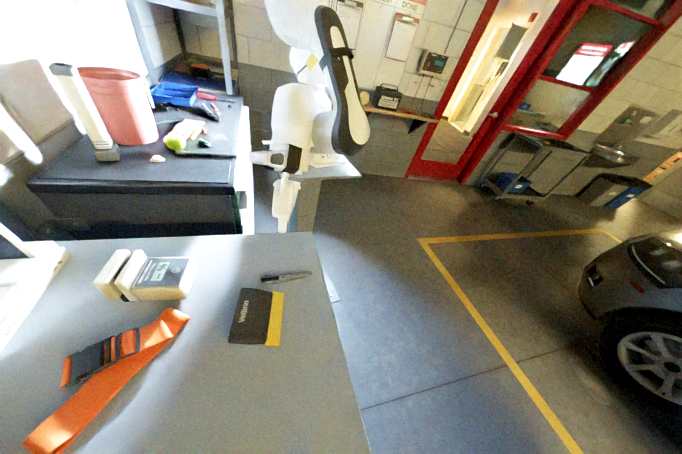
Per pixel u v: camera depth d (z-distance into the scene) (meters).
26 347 0.386
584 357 1.600
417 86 2.415
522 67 2.508
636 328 1.415
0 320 0.385
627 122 2.950
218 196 0.725
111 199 0.650
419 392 1.243
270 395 0.400
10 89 0.565
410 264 1.968
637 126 3.105
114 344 0.397
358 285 1.700
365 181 2.949
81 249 0.539
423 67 2.224
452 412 1.202
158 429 0.344
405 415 1.154
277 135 0.457
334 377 0.439
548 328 1.731
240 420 0.368
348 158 2.926
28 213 0.595
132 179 0.641
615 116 2.958
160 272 0.478
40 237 0.624
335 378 0.438
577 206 3.661
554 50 2.318
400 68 2.264
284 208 0.430
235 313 0.463
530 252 2.444
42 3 0.656
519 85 2.622
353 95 0.436
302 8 0.378
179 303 0.488
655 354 1.380
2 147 0.541
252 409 0.381
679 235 1.529
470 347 1.496
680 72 2.648
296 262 0.630
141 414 0.352
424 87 2.431
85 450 0.316
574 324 1.808
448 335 1.531
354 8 1.883
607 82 2.698
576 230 3.026
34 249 0.466
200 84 1.512
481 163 3.237
